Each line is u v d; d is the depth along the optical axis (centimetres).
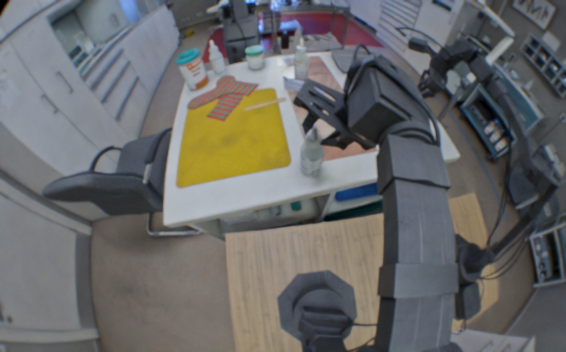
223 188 47.2
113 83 104.0
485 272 44.0
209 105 60.6
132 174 58.2
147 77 164.0
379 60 12.3
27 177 34.3
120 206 68.8
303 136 54.6
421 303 7.1
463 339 65.1
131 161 85.2
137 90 146.0
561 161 65.5
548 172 14.3
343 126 27.1
